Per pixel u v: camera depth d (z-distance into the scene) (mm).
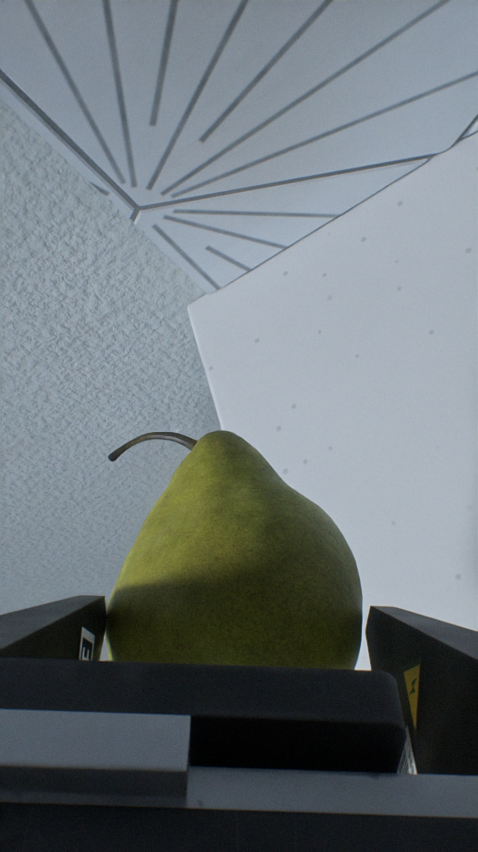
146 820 77
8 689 84
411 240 314
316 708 83
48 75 248
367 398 297
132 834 76
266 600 166
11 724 80
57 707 82
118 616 182
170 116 272
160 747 79
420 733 136
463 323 288
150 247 330
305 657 165
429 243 309
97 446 457
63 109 259
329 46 265
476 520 259
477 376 277
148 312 366
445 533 263
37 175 285
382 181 326
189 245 329
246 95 273
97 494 508
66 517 525
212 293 360
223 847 75
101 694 84
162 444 475
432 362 289
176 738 80
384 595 266
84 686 85
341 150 306
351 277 323
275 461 308
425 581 260
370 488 283
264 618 165
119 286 346
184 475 204
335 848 75
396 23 264
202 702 84
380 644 173
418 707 138
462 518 261
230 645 165
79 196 298
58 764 77
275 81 271
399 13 261
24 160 278
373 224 327
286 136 293
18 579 593
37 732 80
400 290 308
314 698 85
